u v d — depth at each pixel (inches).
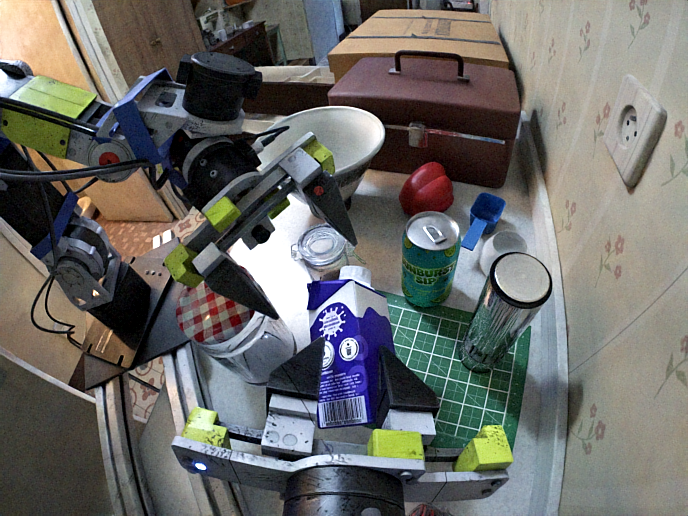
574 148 13.60
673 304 5.67
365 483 4.24
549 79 17.23
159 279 16.59
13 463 12.73
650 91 6.52
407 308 16.31
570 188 14.13
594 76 10.56
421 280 14.28
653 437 5.09
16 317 34.15
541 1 16.70
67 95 7.34
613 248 9.42
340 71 27.78
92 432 21.70
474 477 4.95
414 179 18.41
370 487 4.20
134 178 64.07
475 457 5.14
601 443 7.43
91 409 21.66
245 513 10.47
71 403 19.51
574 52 12.46
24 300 35.92
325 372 8.09
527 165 21.21
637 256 7.77
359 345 7.82
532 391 12.91
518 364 13.73
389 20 34.42
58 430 17.94
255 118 99.75
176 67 71.08
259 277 18.65
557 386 11.14
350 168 15.27
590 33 10.15
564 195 14.96
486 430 5.64
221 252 9.26
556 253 15.01
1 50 31.84
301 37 121.66
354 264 18.47
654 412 5.41
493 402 12.87
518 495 10.22
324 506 3.85
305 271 18.55
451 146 19.63
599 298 10.07
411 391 6.27
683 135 5.25
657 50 5.61
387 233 19.62
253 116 98.57
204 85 8.31
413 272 14.19
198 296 11.02
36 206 8.89
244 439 5.51
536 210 18.28
